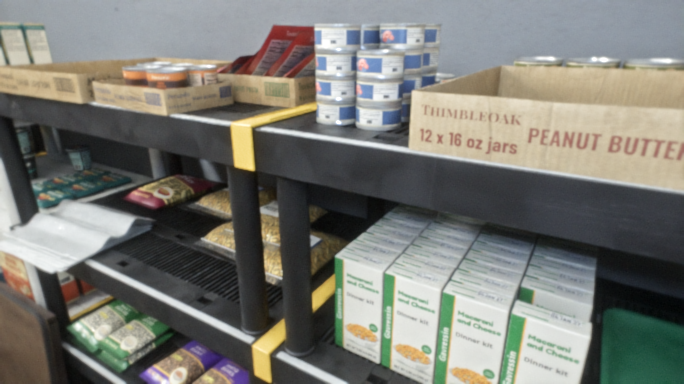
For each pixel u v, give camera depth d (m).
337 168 0.524
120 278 0.946
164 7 1.450
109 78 0.817
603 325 0.761
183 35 1.443
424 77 0.653
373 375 0.682
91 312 1.435
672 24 0.769
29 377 1.300
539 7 0.868
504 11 0.903
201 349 1.183
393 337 0.666
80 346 1.268
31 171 1.726
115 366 1.194
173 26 1.455
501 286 0.601
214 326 0.793
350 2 1.083
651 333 0.767
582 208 0.389
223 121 0.623
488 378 0.595
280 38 0.765
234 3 1.284
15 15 1.990
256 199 0.687
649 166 0.357
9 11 2.007
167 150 0.699
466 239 0.734
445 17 0.971
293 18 1.189
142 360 1.226
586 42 0.844
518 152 0.409
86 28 1.727
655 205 0.358
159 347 1.283
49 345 1.190
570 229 0.400
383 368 0.692
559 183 0.392
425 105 0.446
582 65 0.733
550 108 0.379
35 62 1.363
